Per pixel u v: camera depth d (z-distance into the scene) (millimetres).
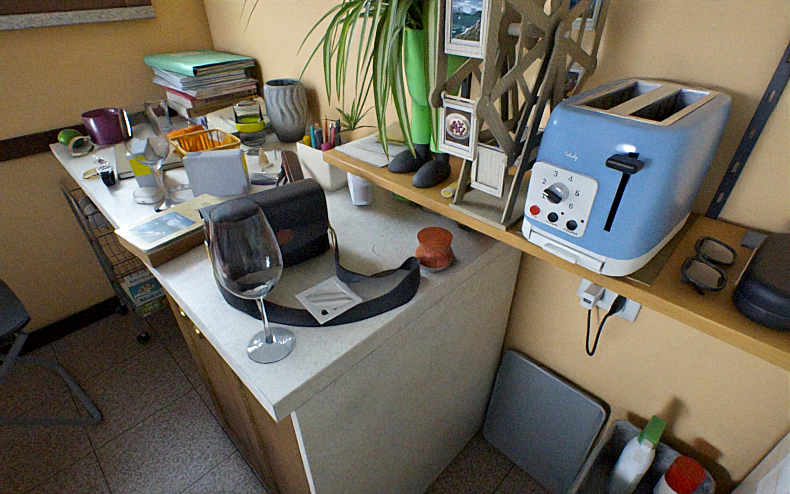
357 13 582
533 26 540
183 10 1493
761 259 472
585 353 938
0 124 1269
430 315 725
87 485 1164
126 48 1418
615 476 842
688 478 741
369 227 867
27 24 1190
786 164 562
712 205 633
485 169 621
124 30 1394
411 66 654
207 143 1279
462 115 503
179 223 822
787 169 563
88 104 1405
